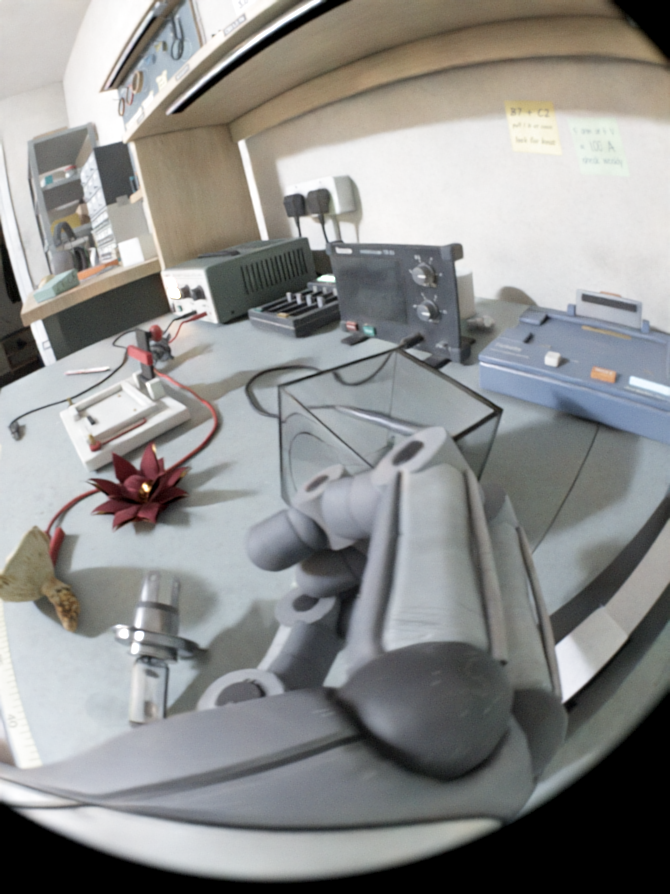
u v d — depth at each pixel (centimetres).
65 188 189.5
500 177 43.0
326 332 52.7
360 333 47.6
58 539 24.7
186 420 38.2
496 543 6.1
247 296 66.7
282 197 83.8
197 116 66.8
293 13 26.9
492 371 29.5
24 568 17.1
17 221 231.4
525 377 26.9
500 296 52.1
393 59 41.6
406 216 60.3
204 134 77.7
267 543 9.0
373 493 7.1
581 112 27.3
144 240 88.7
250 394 41.2
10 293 399.3
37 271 251.4
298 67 48.0
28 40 128.2
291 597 10.4
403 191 58.3
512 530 6.4
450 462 6.3
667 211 23.5
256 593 19.3
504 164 41.4
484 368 30.1
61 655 15.7
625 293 33.9
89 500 29.7
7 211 223.2
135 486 27.4
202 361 53.2
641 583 7.5
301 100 59.9
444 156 48.7
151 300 166.5
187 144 76.4
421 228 59.0
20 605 19.2
